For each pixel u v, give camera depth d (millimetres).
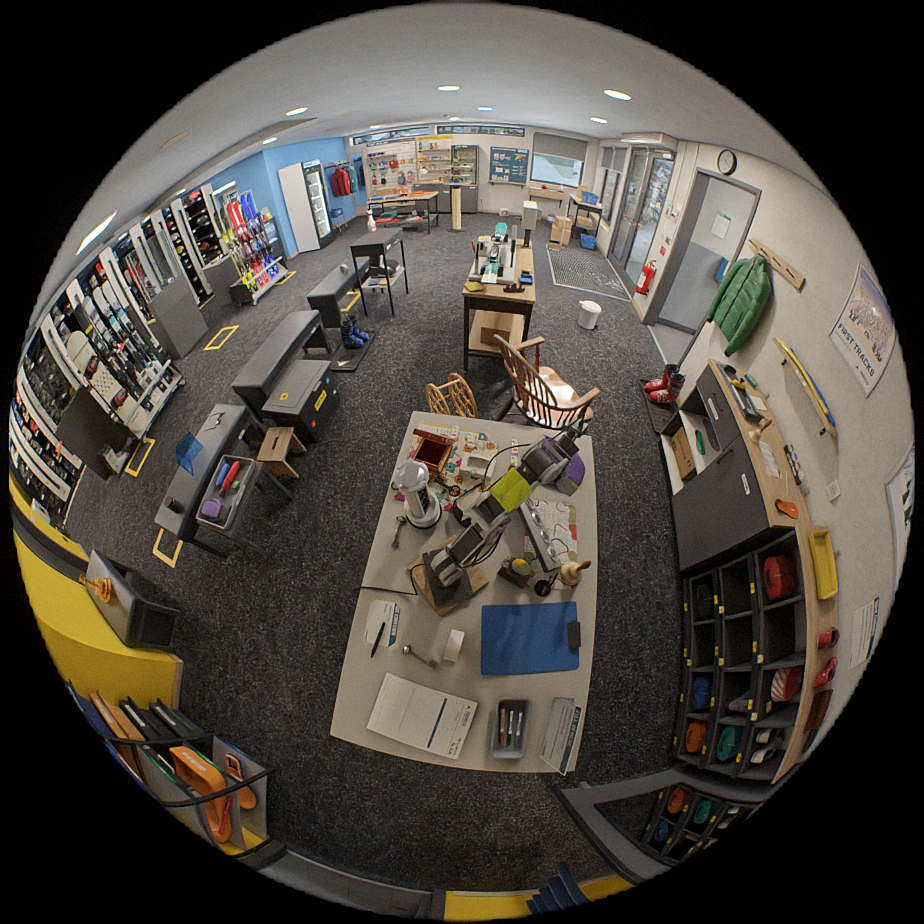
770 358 1158
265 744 987
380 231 2540
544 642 814
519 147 4278
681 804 427
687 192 1633
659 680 1225
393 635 829
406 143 4403
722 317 1527
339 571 1628
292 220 4028
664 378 2263
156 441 2163
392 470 1996
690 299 2719
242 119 765
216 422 1566
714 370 1338
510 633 833
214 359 2828
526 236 2335
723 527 1177
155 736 463
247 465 1496
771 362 1154
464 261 3874
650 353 2778
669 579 1561
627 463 2028
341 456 2054
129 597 926
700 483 1450
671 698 1146
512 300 1839
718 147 864
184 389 2572
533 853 633
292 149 3053
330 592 1558
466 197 5356
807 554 619
